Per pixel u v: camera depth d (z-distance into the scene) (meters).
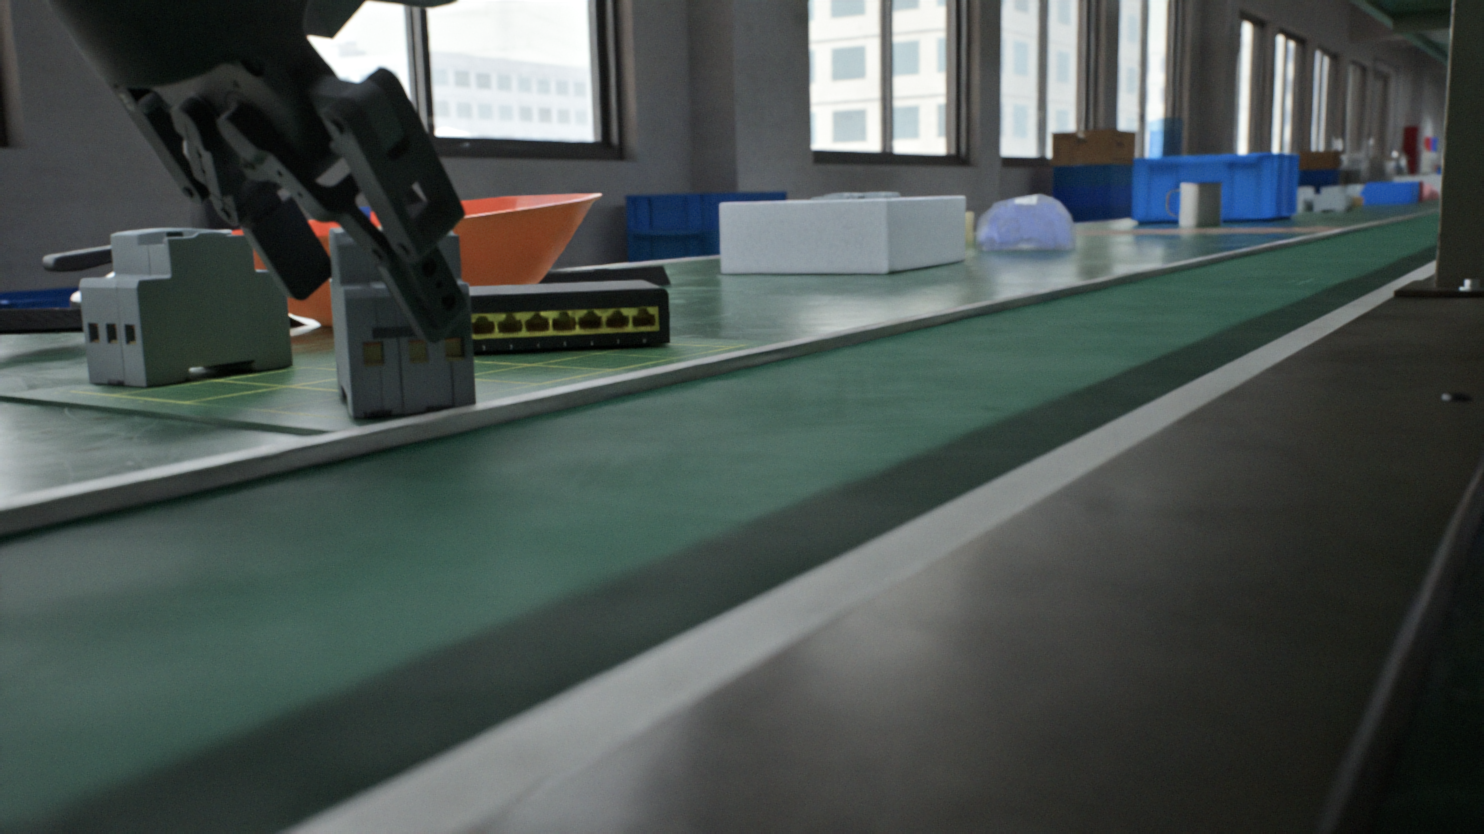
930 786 0.149
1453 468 0.307
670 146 5.779
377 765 0.188
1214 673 0.182
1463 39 0.752
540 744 0.168
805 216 1.358
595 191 5.365
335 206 0.437
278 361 0.645
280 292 0.644
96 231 3.598
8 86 3.430
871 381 0.564
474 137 4.946
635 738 0.164
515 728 0.174
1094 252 1.687
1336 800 0.145
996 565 0.237
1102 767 0.153
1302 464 0.316
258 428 0.482
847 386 0.551
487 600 0.265
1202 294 0.976
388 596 0.269
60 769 0.190
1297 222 2.755
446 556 0.299
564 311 0.681
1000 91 8.897
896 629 0.203
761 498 0.348
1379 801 0.169
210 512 0.350
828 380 0.571
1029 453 0.399
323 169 0.446
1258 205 2.851
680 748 0.161
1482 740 0.187
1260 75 15.913
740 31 5.753
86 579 0.289
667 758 0.158
